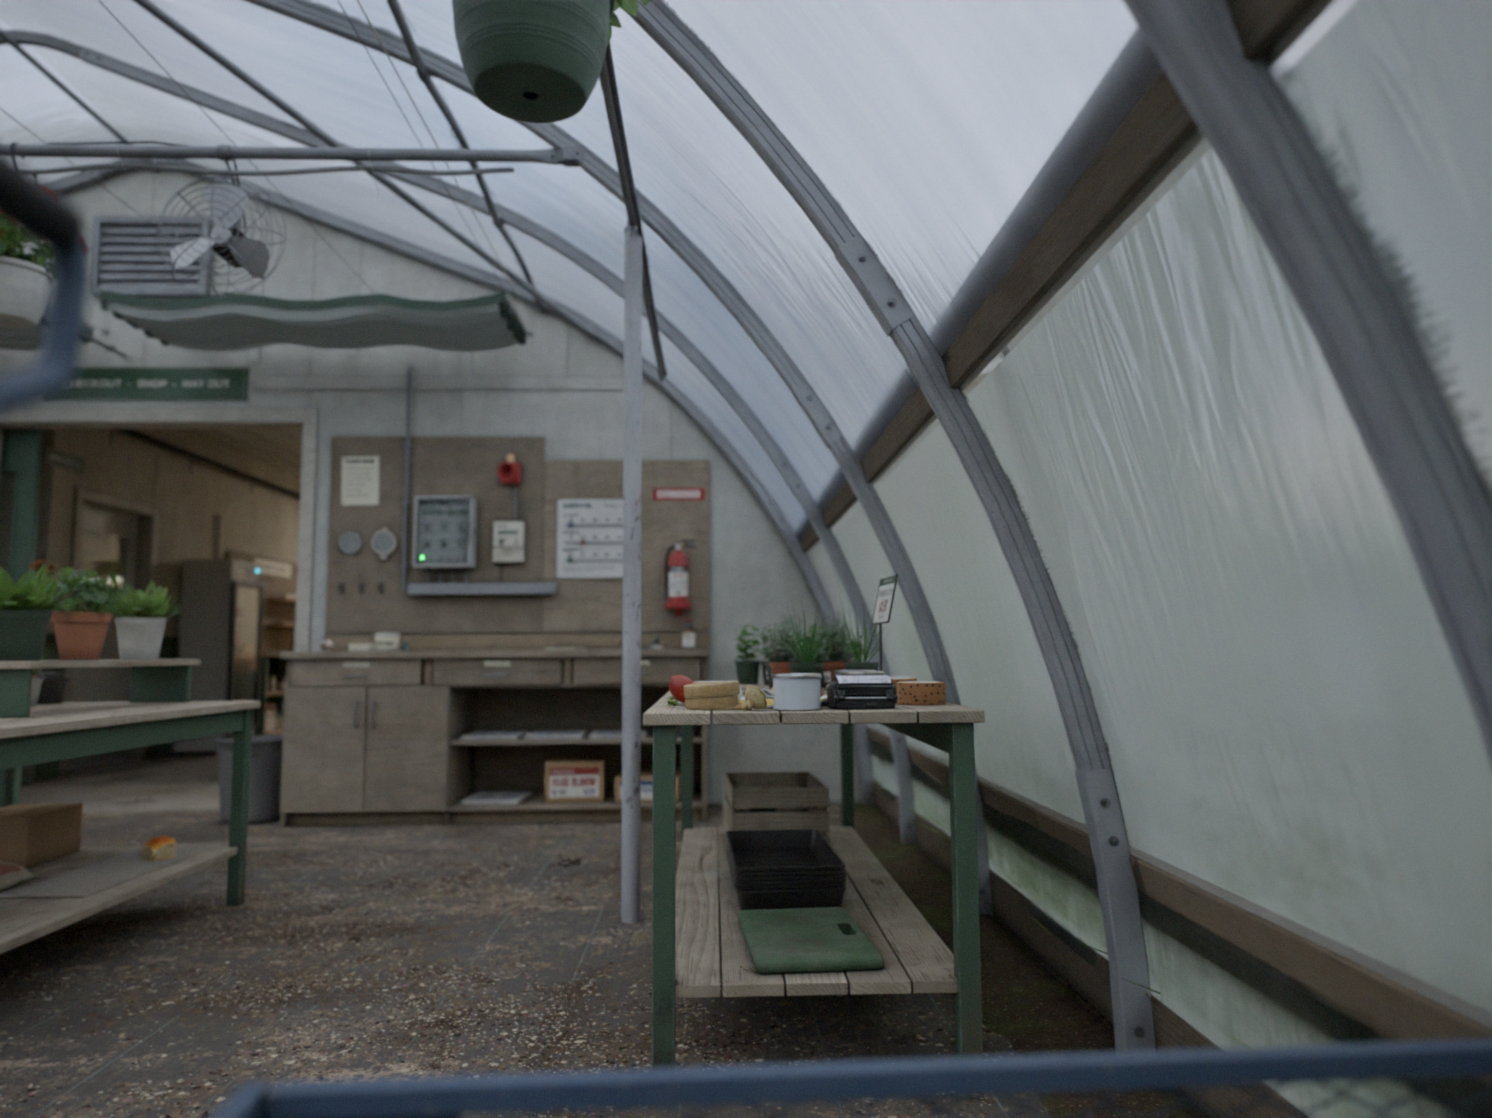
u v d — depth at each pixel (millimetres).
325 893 3651
